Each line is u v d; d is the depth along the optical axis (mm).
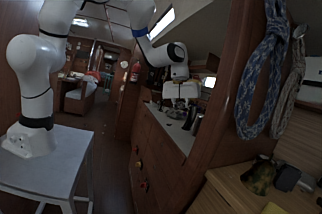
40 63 215
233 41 226
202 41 1006
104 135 1880
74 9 253
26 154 251
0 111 288
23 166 214
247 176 250
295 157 375
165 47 454
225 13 503
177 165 400
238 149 333
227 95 235
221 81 253
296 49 270
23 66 176
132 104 1819
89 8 1482
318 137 295
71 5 234
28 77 207
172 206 314
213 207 237
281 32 179
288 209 150
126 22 1910
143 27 431
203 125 285
